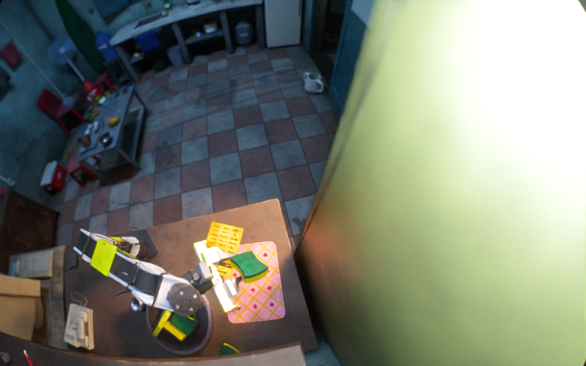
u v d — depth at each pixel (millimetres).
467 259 72
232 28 2653
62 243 1405
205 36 2294
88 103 2332
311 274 663
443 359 84
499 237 54
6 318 298
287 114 2087
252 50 2674
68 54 1779
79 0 1250
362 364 257
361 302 227
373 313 193
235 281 457
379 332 182
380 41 99
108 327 600
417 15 64
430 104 78
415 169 101
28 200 1098
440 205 87
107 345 561
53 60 1560
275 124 2025
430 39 64
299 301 712
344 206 227
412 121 94
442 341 87
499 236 54
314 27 2247
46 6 991
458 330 75
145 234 785
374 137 135
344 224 240
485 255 61
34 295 511
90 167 1483
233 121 2042
